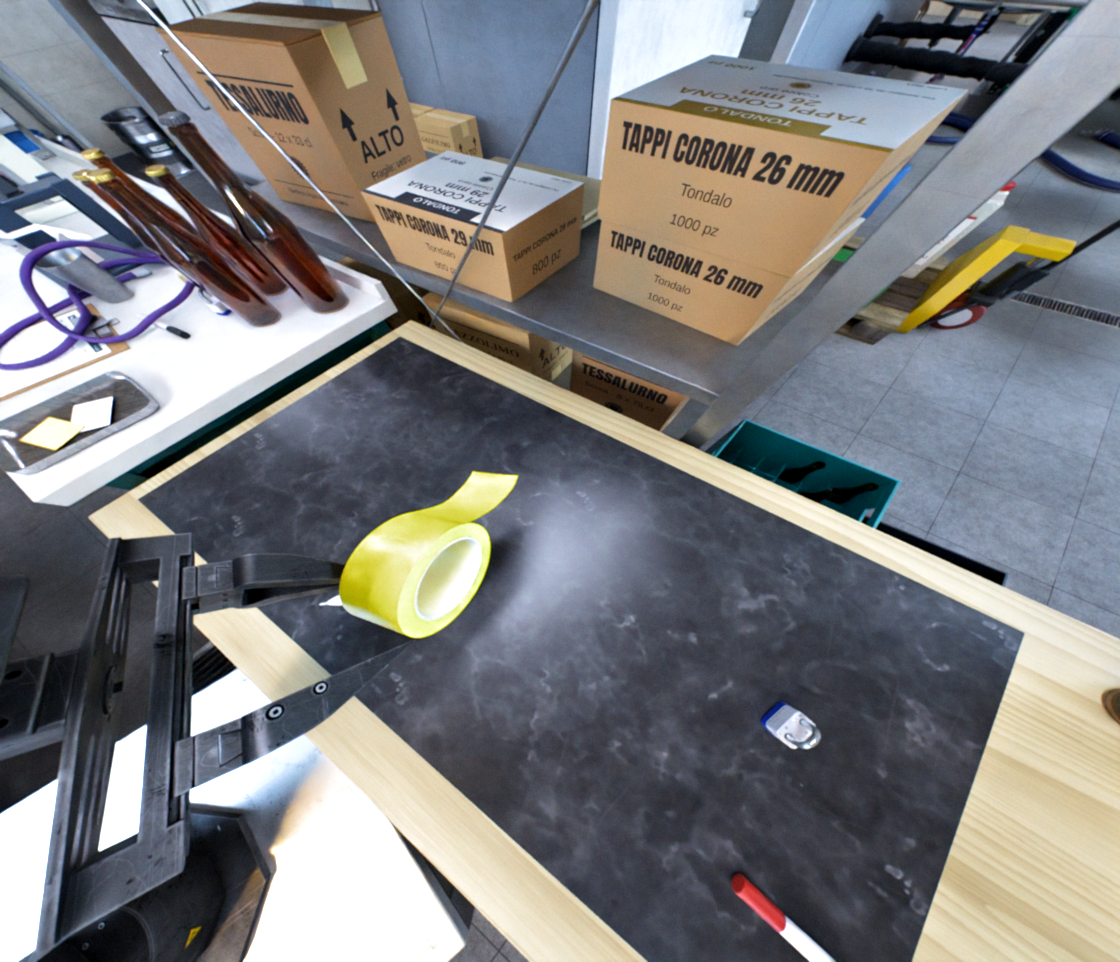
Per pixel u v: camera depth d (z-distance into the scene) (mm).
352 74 511
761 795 355
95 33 505
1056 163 2437
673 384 474
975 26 2709
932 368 1641
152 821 106
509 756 376
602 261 501
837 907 317
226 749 122
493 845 344
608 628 432
